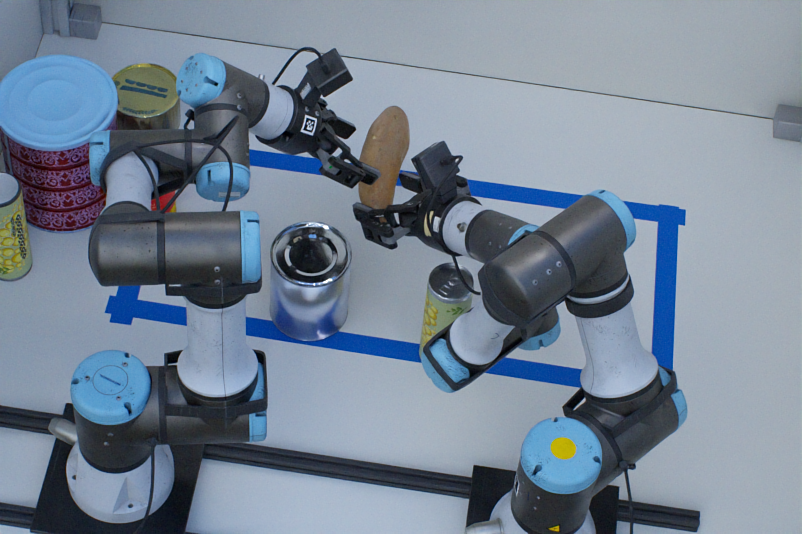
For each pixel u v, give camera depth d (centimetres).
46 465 223.6
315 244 232.2
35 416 225.5
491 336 203.9
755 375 238.3
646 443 208.0
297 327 234.9
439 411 231.9
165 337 236.1
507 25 258.7
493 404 233.1
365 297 242.0
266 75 264.8
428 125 260.9
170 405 203.1
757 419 234.1
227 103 210.4
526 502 205.8
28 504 220.1
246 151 210.0
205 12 264.8
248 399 205.0
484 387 234.5
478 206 219.0
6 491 221.0
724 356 239.8
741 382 237.5
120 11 267.0
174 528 216.5
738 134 263.7
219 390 201.7
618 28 256.2
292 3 261.1
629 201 254.8
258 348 236.0
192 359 201.6
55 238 244.6
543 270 192.9
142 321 237.4
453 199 220.3
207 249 188.8
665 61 259.9
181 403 204.6
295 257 230.8
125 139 207.1
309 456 224.3
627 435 206.1
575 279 195.8
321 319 233.7
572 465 201.1
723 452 230.8
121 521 216.1
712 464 229.6
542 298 193.1
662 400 207.8
